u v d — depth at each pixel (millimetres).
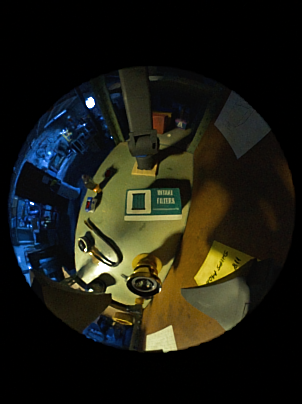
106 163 267
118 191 238
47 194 507
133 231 215
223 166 80
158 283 110
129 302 150
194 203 187
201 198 154
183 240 183
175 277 127
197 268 84
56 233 973
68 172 1342
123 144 291
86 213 227
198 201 166
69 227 1015
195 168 220
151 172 237
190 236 156
